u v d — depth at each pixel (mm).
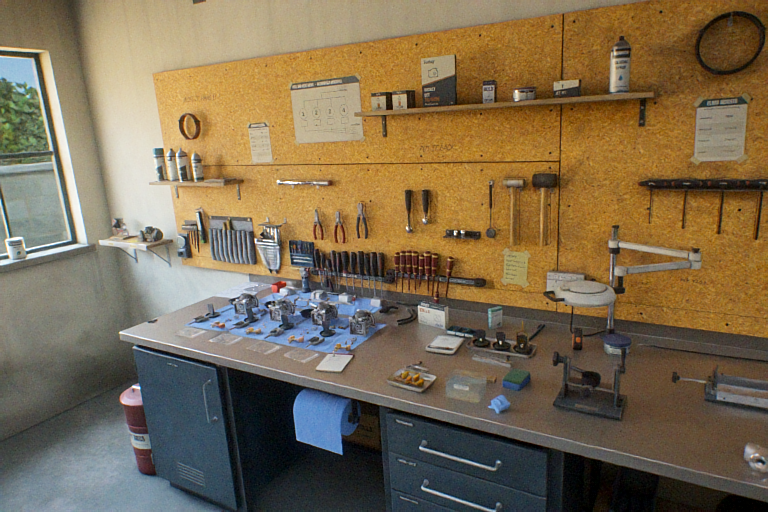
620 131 2006
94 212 3735
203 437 2450
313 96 2660
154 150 3190
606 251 2136
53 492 2818
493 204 2326
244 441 2462
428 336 2270
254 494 2548
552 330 2258
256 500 2668
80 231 3715
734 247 1911
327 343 2257
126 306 4002
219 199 3177
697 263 1814
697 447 1433
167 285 3694
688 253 1837
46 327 3518
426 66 2225
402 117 2445
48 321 3526
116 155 3628
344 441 2808
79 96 3585
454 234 2420
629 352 1998
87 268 3723
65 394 3660
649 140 1964
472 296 2487
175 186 3342
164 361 2459
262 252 3073
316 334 2360
